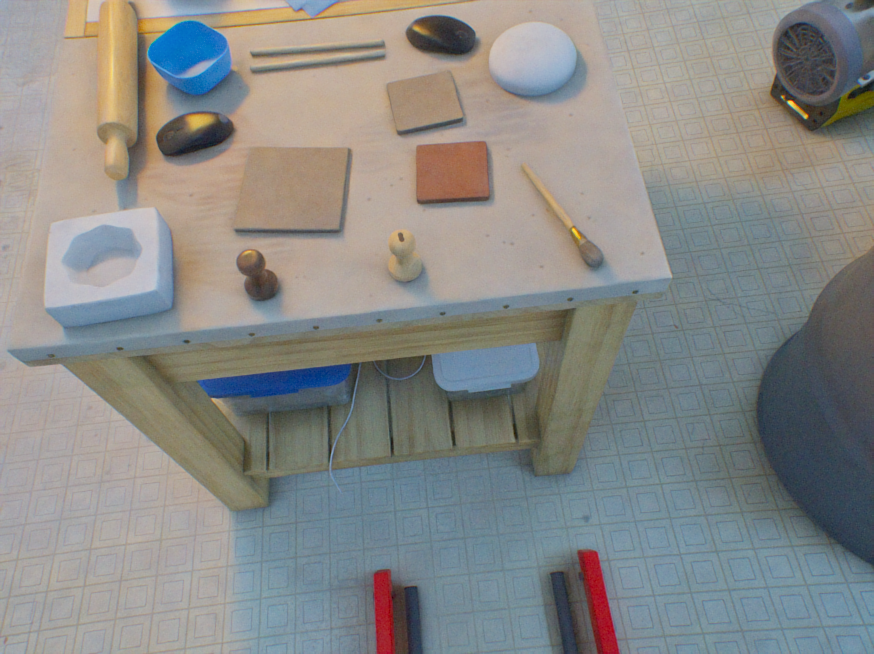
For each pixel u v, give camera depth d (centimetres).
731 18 223.5
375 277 89.8
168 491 163.9
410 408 147.0
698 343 173.3
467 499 158.6
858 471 133.1
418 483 161.0
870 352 120.7
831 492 143.0
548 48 101.4
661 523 153.9
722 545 151.3
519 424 144.0
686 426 163.7
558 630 145.3
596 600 139.3
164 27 113.6
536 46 101.4
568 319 101.0
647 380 169.6
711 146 201.4
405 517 157.6
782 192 192.5
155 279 86.1
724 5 226.3
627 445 162.4
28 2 245.1
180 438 121.3
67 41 112.8
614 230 90.9
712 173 197.0
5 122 220.8
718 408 165.3
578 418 130.6
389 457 143.3
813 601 145.8
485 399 147.0
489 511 157.1
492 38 108.5
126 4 110.0
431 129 100.9
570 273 88.3
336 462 142.9
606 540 152.9
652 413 165.6
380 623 139.6
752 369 169.4
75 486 165.9
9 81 228.7
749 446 160.8
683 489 157.1
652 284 88.0
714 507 155.0
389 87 103.9
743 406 165.2
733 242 186.2
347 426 146.0
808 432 142.7
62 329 88.8
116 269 90.3
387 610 140.6
